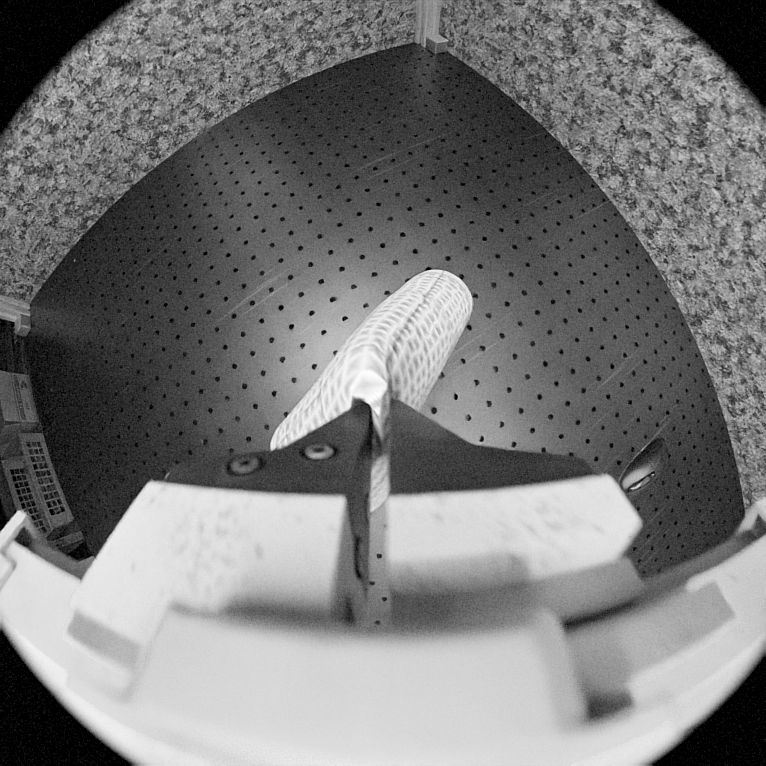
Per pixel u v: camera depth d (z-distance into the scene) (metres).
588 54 0.200
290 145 0.353
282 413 0.326
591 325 0.329
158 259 0.343
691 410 0.319
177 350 0.333
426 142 0.350
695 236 0.248
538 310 0.331
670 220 0.270
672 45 0.110
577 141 0.321
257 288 0.337
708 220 0.218
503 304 0.332
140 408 0.328
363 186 0.345
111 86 0.187
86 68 0.138
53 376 0.334
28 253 0.278
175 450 0.324
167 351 0.333
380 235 0.339
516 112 0.355
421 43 0.364
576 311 0.331
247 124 0.359
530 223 0.339
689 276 0.288
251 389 0.328
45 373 0.335
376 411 0.089
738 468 0.308
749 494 0.289
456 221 0.340
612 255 0.336
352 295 0.334
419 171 0.346
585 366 0.326
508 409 0.324
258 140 0.355
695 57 0.101
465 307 0.207
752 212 0.157
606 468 0.317
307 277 0.337
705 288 0.271
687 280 0.294
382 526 0.316
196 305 0.337
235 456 0.062
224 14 0.192
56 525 0.847
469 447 0.065
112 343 0.336
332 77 0.365
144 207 0.351
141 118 0.265
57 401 0.331
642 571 0.308
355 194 0.344
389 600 0.309
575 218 0.340
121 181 0.332
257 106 0.362
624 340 0.328
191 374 0.332
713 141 0.152
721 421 0.317
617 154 0.280
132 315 0.338
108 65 0.157
